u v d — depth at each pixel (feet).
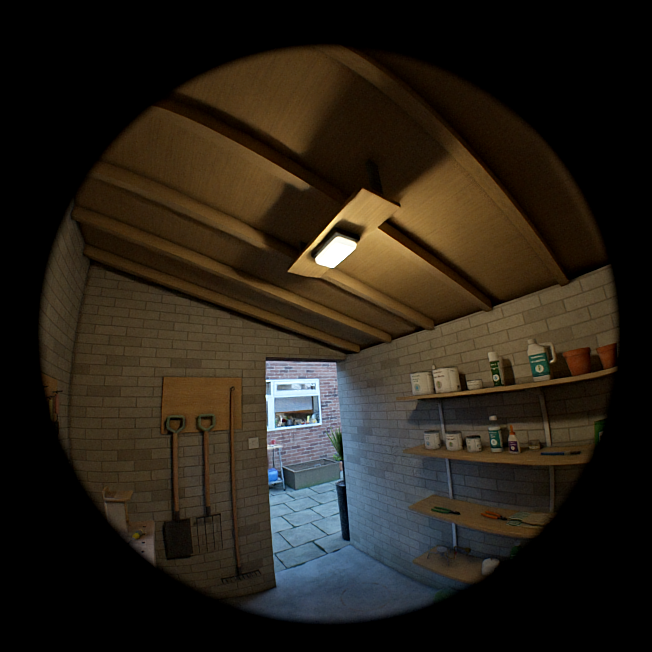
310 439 18.337
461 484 5.236
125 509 3.888
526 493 4.091
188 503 5.538
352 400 8.773
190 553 5.055
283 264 5.060
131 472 5.089
